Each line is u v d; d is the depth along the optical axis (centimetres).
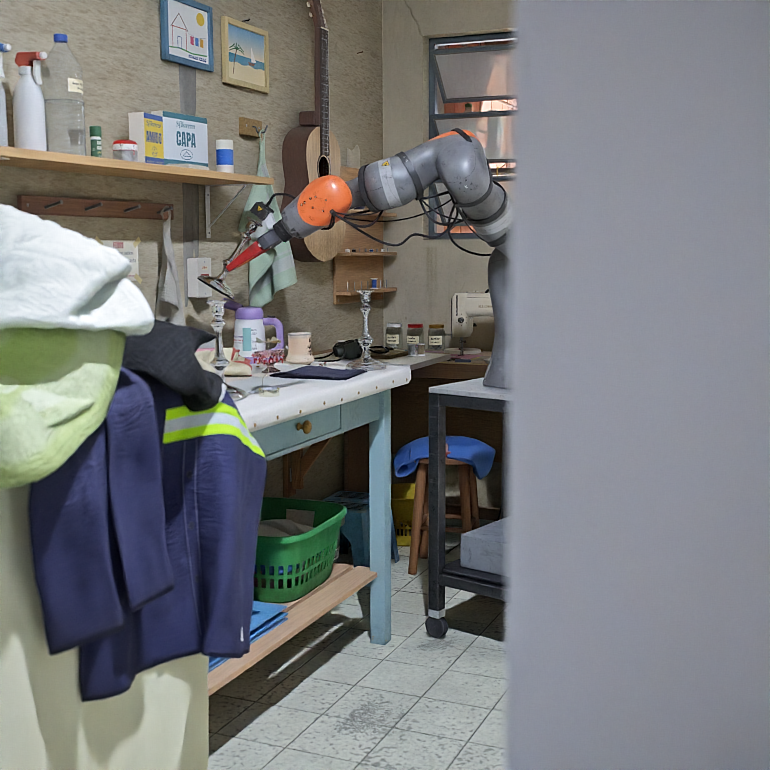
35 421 138.1
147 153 277.3
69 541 147.8
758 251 43.3
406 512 419.2
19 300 143.3
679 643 46.5
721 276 44.0
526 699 49.6
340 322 416.8
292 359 312.7
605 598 47.6
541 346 47.3
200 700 187.5
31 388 143.5
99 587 151.6
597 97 45.0
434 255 443.1
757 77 42.5
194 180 301.4
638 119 44.4
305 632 329.3
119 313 155.0
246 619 191.5
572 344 46.7
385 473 311.8
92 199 273.0
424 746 253.9
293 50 370.9
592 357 46.4
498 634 327.2
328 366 312.8
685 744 47.0
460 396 308.0
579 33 44.9
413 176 286.0
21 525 146.2
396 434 456.2
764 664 45.2
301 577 299.1
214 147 328.0
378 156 442.2
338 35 402.9
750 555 44.9
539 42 45.6
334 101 402.3
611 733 48.2
